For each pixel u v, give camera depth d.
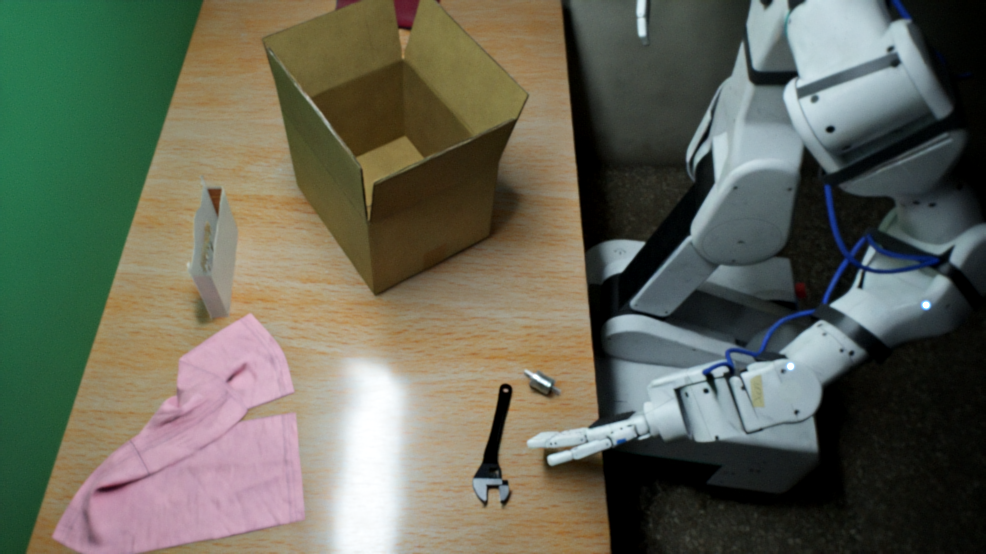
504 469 1.134
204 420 1.158
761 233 1.228
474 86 1.199
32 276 1.053
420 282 1.317
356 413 1.182
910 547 1.821
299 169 1.351
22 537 1.052
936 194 0.869
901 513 1.866
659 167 2.486
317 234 1.373
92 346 1.244
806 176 2.468
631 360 1.669
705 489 1.832
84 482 1.120
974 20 1.973
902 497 1.888
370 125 1.419
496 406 1.180
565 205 1.413
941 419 2.003
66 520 1.087
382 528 1.085
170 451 1.140
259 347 1.242
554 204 1.414
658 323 1.582
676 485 1.902
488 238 1.370
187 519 1.088
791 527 1.846
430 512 1.098
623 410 1.602
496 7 1.732
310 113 1.114
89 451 1.146
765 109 1.079
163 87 1.513
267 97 1.567
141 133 1.412
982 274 0.916
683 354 1.615
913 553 1.813
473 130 1.227
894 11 1.959
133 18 1.358
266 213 1.399
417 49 1.293
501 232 1.378
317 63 1.252
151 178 1.445
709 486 1.813
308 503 1.104
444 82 1.257
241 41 1.663
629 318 1.578
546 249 1.357
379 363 1.230
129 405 1.188
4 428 0.998
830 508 1.872
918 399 2.034
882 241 0.980
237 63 1.624
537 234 1.376
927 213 0.898
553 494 1.113
